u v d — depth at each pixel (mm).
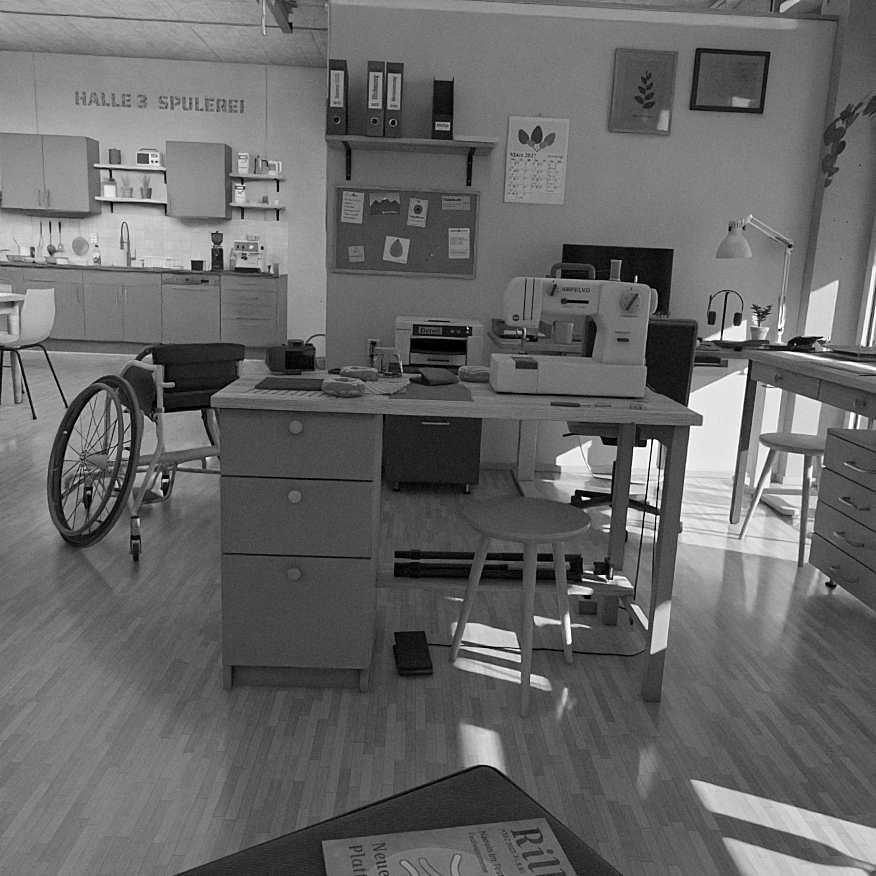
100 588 2594
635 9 3921
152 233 8857
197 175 8419
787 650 2374
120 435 2762
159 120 8630
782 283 4145
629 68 3958
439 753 1794
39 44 8144
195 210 8491
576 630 2445
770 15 3934
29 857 1432
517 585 2301
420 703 1996
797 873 1477
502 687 2090
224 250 8913
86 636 2266
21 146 8320
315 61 8331
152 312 8451
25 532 3077
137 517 2823
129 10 6871
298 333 9128
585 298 2042
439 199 4071
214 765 1715
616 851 1513
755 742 1892
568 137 4036
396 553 2334
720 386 4314
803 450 3033
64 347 8568
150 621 2377
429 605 2578
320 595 1957
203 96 8591
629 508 3758
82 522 3220
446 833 989
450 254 4127
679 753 1834
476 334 3697
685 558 3118
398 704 1987
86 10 6931
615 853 1507
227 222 8852
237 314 8476
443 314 4201
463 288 4176
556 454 4369
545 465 4370
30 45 8200
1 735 1787
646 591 2773
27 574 2680
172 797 1608
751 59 3963
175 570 2771
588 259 3965
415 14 3903
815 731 1950
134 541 3033
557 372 2044
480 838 984
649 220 4128
